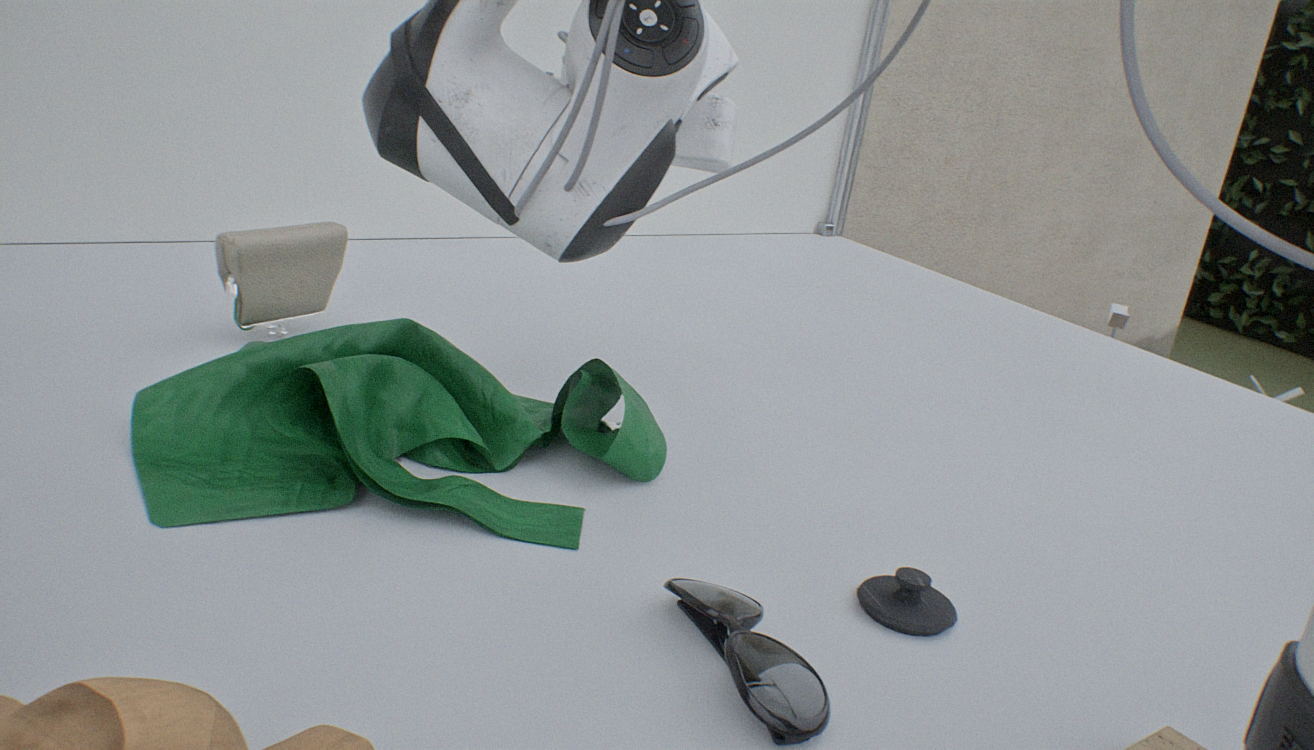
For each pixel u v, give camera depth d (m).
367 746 0.476
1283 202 5.196
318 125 1.245
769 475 0.877
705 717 0.578
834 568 0.752
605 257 1.429
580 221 0.700
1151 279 3.363
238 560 0.644
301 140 1.239
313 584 0.634
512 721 0.551
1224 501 0.983
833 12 1.658
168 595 0.602
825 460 0.924
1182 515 0.938
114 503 0.680
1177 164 0.398
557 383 0.988
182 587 0.611
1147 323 3.442
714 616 0.618
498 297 1.196
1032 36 2.583
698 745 0.557
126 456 0.737
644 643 0.632
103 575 0.609
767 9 1.580
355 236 1.315
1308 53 5.093
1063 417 1.128
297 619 0.600
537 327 1.124
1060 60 2.686
